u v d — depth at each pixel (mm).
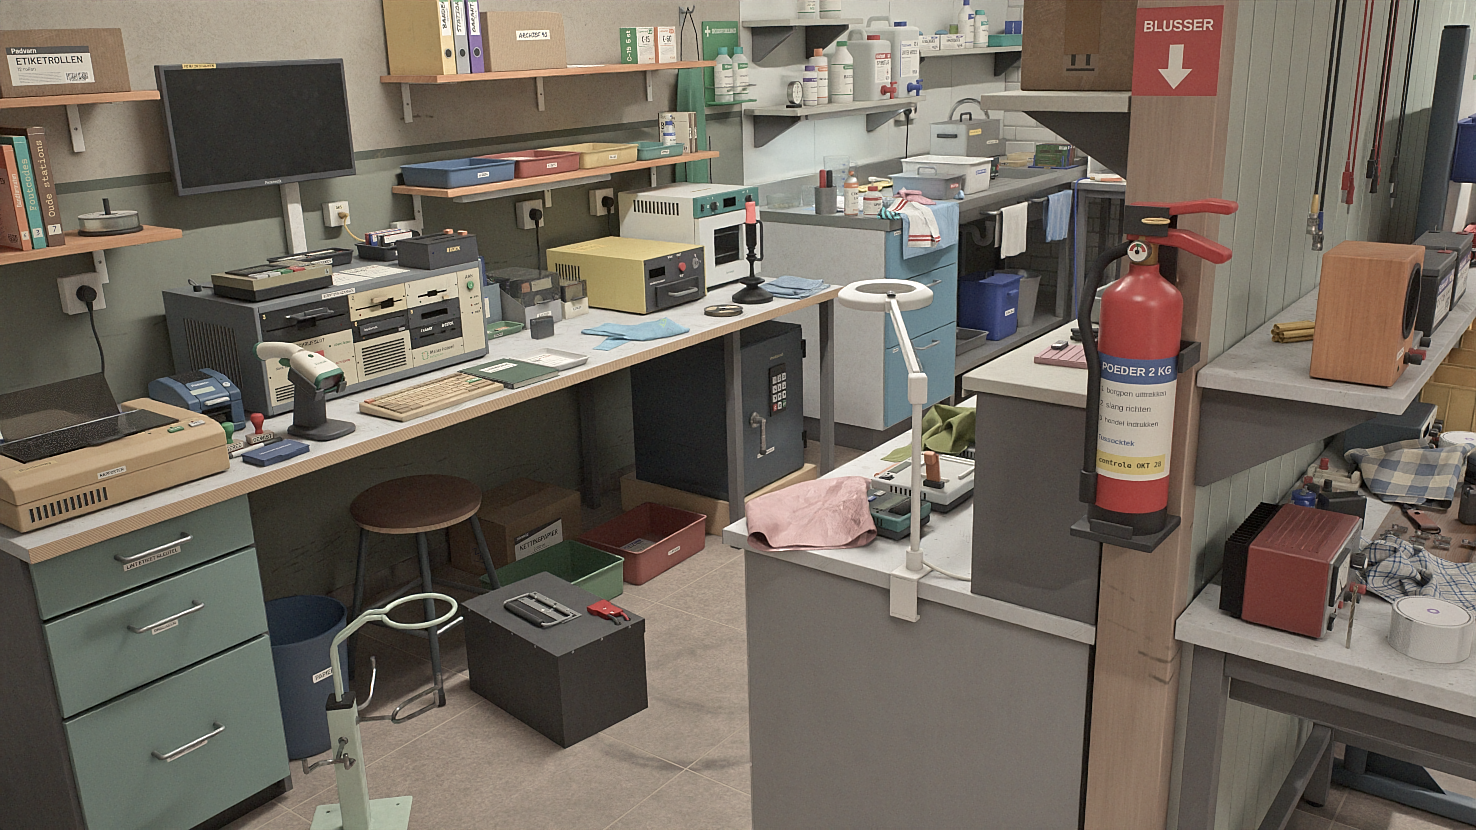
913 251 4563
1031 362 1773
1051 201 5422
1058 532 1695
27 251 2497
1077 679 1741
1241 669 1611
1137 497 1500
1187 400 1535
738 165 4725
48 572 2150
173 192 2963
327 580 3498
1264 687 1640
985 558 1776
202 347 2873
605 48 4054
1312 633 1552
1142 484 1495
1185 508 1584
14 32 2426
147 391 2989
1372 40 2051
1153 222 1394
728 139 4651
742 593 3575
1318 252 1979
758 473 4019
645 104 4251
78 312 2788
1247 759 2145
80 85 2538
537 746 2830
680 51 4308
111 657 2266
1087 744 1778
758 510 2056
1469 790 2576
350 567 3556
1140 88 1472
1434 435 2166
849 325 4640
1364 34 1851
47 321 2777
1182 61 1436
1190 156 1459
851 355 4669
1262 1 1513
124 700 2300
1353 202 2131
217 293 2817
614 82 4113
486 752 2812
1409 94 2392
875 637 1941
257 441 2602
